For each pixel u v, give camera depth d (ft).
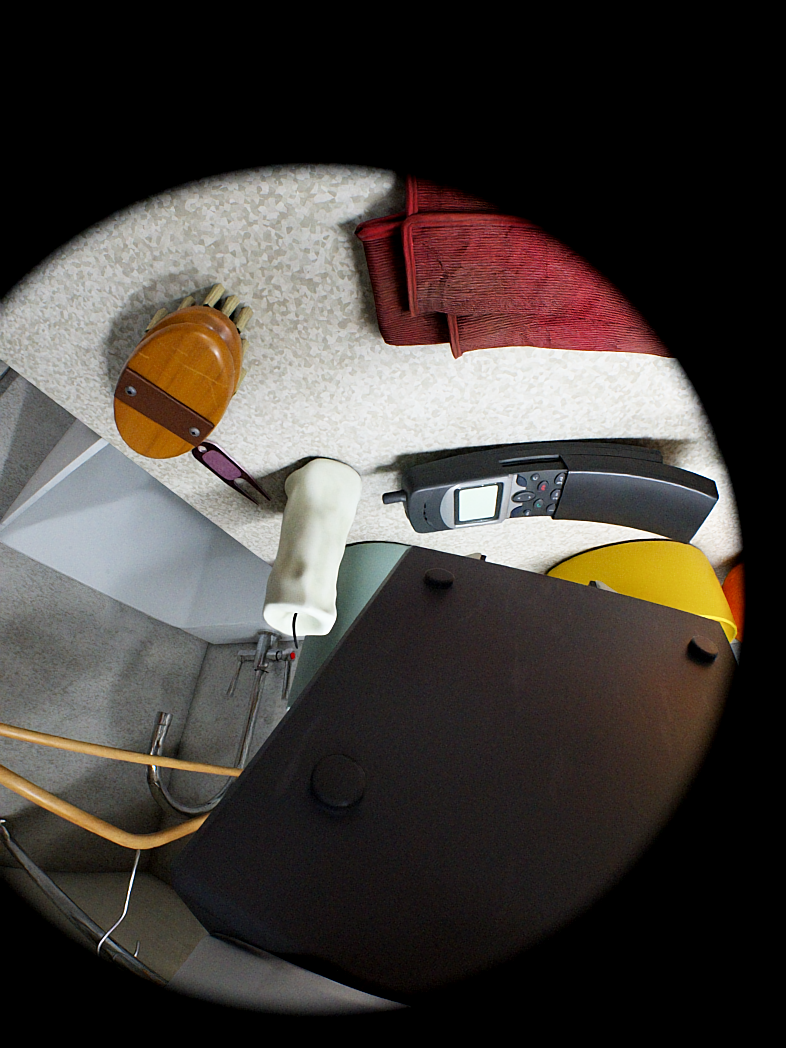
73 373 0.703
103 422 0.824
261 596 2.466
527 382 0.583
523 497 0.724
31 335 0.622
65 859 2.039
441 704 0.164
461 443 0.728
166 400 0.574
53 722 2.146
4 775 0.860
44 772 2.052
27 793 0.899
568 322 0.439
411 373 0.614
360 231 0.402
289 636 2.572
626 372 0.518
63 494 2.218
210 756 2.633
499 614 0.223
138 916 1.729
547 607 0.230
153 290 0.538
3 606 1.999
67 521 2.235
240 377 0.647
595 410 0.596
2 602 1.996
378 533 1.054
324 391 0.676
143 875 2.350
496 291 0.416
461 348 0.500
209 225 0.443
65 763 2.164
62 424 2.372
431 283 0.432
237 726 2.619
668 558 0.804
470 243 0.370
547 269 0.373
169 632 2.926
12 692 1.981
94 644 2.430
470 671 0.182
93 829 1.029
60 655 2.239
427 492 0.726
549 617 0.220
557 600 0.236
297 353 0.615
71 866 2.057
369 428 0.736
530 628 0.211
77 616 2.358
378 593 0.242
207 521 3.137
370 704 0.164
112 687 2.495
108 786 2.363
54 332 0.616
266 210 0.420
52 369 0.697
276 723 2.445
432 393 0.641
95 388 0.735
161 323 0.508
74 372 0.701
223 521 1.130
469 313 0.451
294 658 2.398
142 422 0.632
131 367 0.532
